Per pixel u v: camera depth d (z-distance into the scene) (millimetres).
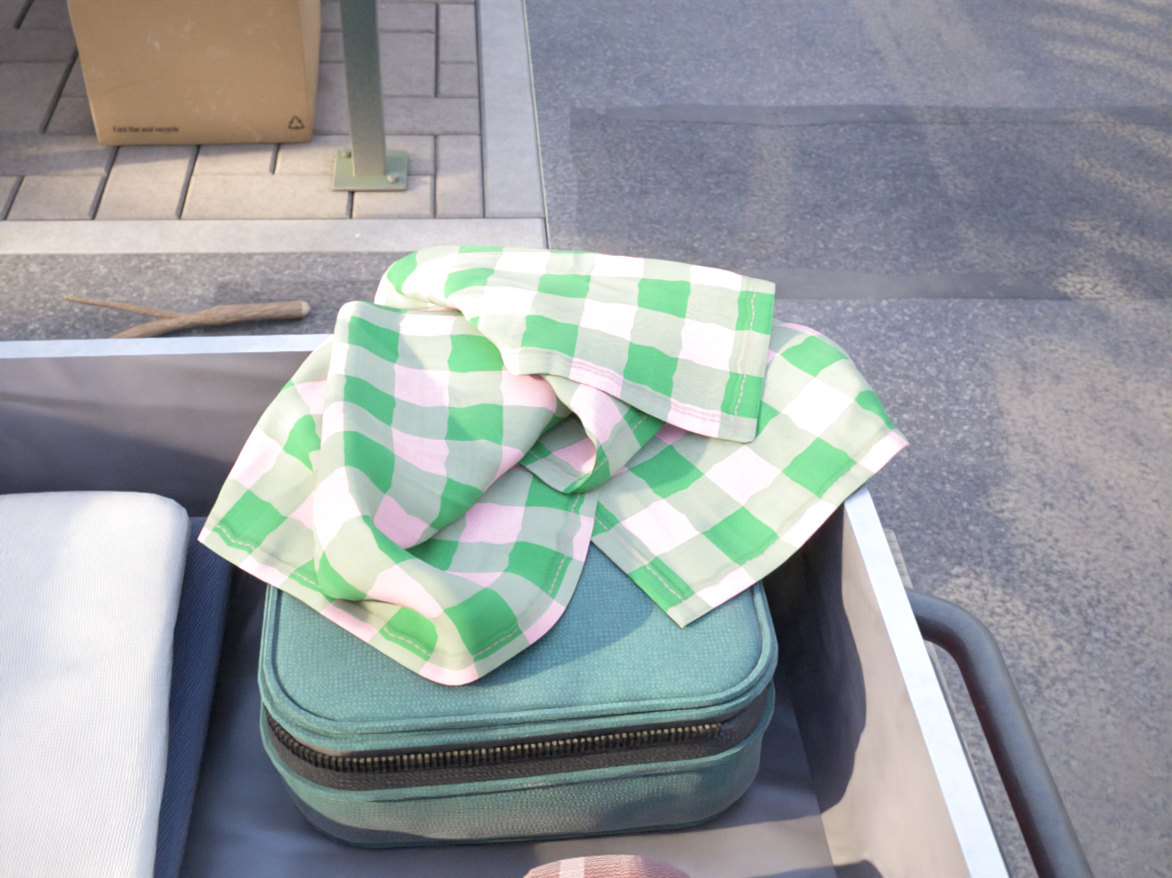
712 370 481
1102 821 1016
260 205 1597
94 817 381
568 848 438
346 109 1779
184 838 410
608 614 412
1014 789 389
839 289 1521
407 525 414
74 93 1779
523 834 424
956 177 1720
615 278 505
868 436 452
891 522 1246
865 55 1969
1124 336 1480
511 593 396
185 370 484
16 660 423
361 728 381
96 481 515
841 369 477
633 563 427
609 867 372
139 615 434
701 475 457
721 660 403
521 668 397
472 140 1734
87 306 1433
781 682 492
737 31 2009
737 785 430
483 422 449
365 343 468
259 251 1529
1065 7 2130
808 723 476
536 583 410
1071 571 1210
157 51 1603
